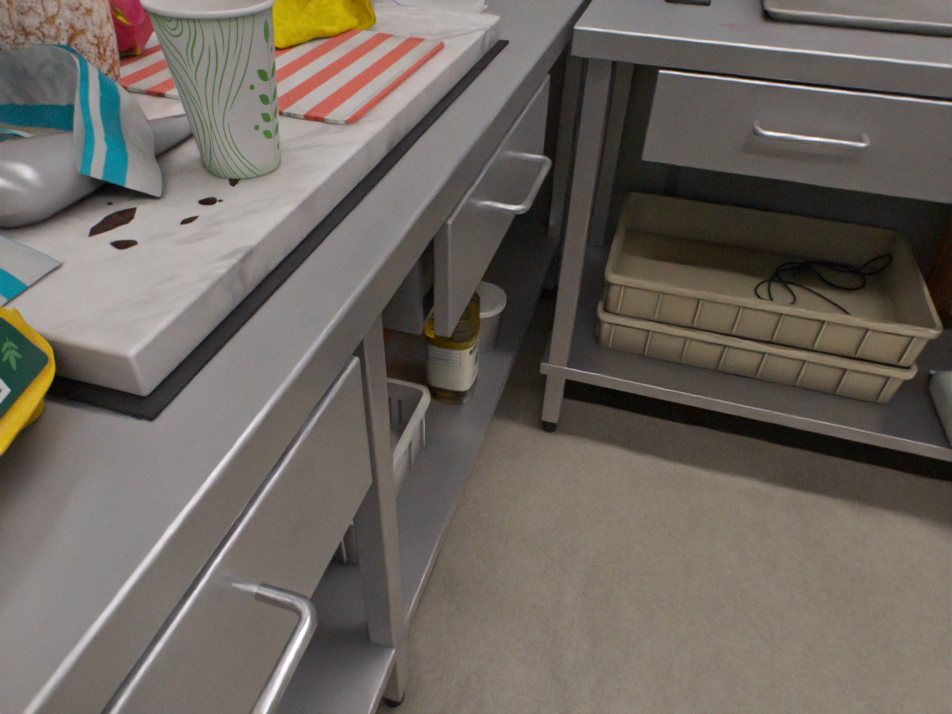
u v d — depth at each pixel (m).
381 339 0.616
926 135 0.909
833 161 0.961
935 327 1.212
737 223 1.564
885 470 1.468
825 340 1.280
